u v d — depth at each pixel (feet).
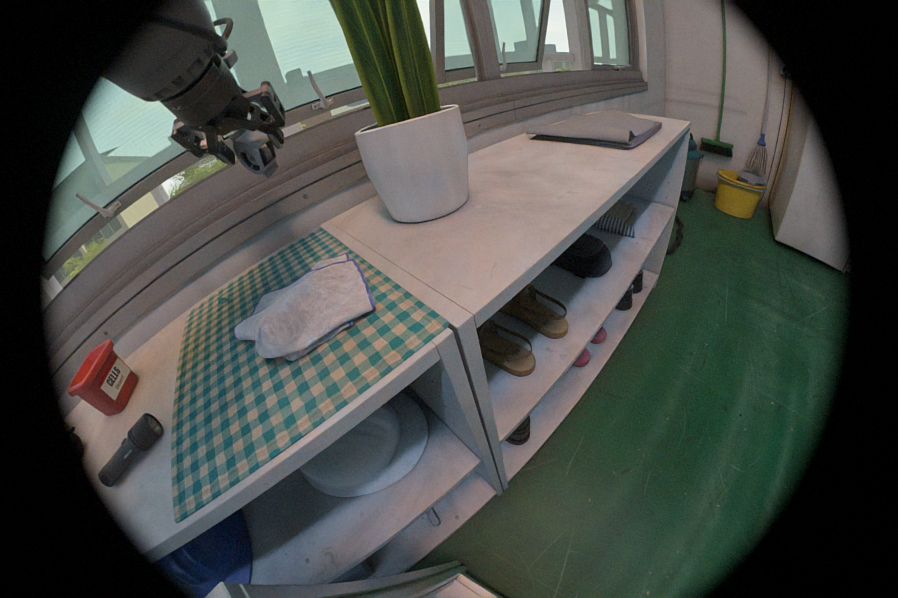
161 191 3.583
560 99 2.559
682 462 1.917
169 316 1.170
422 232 1.151
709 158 5.163
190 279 1.204
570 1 7.624
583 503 1.979
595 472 2.164
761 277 3.143
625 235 2.601
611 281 2.177
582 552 1.647
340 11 0.679
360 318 0.808
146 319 1.075
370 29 0.762
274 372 0.705
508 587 1.567
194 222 1.188
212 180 1.185
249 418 0.592
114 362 0.696
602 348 2.899
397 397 1.762
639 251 2.379
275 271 1.209
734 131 4.248
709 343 2.740
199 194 1.163
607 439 2.371
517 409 1.566
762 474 1.419
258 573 0.942
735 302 3.018
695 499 1.608
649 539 1.526
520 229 1.005
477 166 1.729
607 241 2.607
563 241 0.911
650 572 1.301
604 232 2.737
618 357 3.044
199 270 1.212
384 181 1.090
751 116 3.688
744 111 3.769
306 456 0.538
